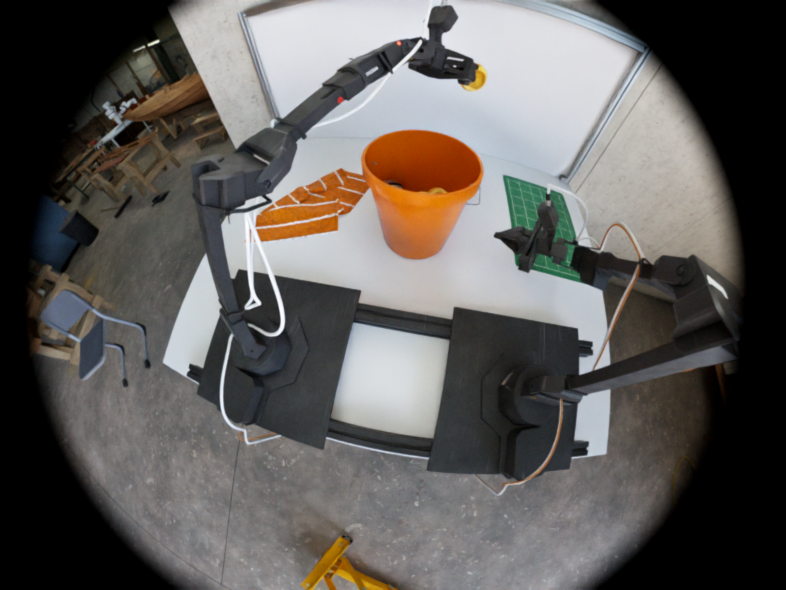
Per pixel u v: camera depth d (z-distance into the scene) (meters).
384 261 0.663
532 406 0.380
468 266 0.652
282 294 0.580
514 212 0.734
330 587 0.647
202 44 0.485
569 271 0.638
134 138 3.494
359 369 0.549
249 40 0.476
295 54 0.565
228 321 0.354
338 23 0.457
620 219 0.930
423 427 0.490
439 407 0.507
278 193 0.803
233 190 0.198
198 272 0.676
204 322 0.601
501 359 0.492
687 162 0.466
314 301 0.570
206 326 0.596
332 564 0.723
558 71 0.443
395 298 0.619
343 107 0.798
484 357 0.505
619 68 0.336
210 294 0.639
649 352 0.151
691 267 0.103
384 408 0.511
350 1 0.386
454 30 0.437
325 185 0.774
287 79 0.669
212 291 0.643
